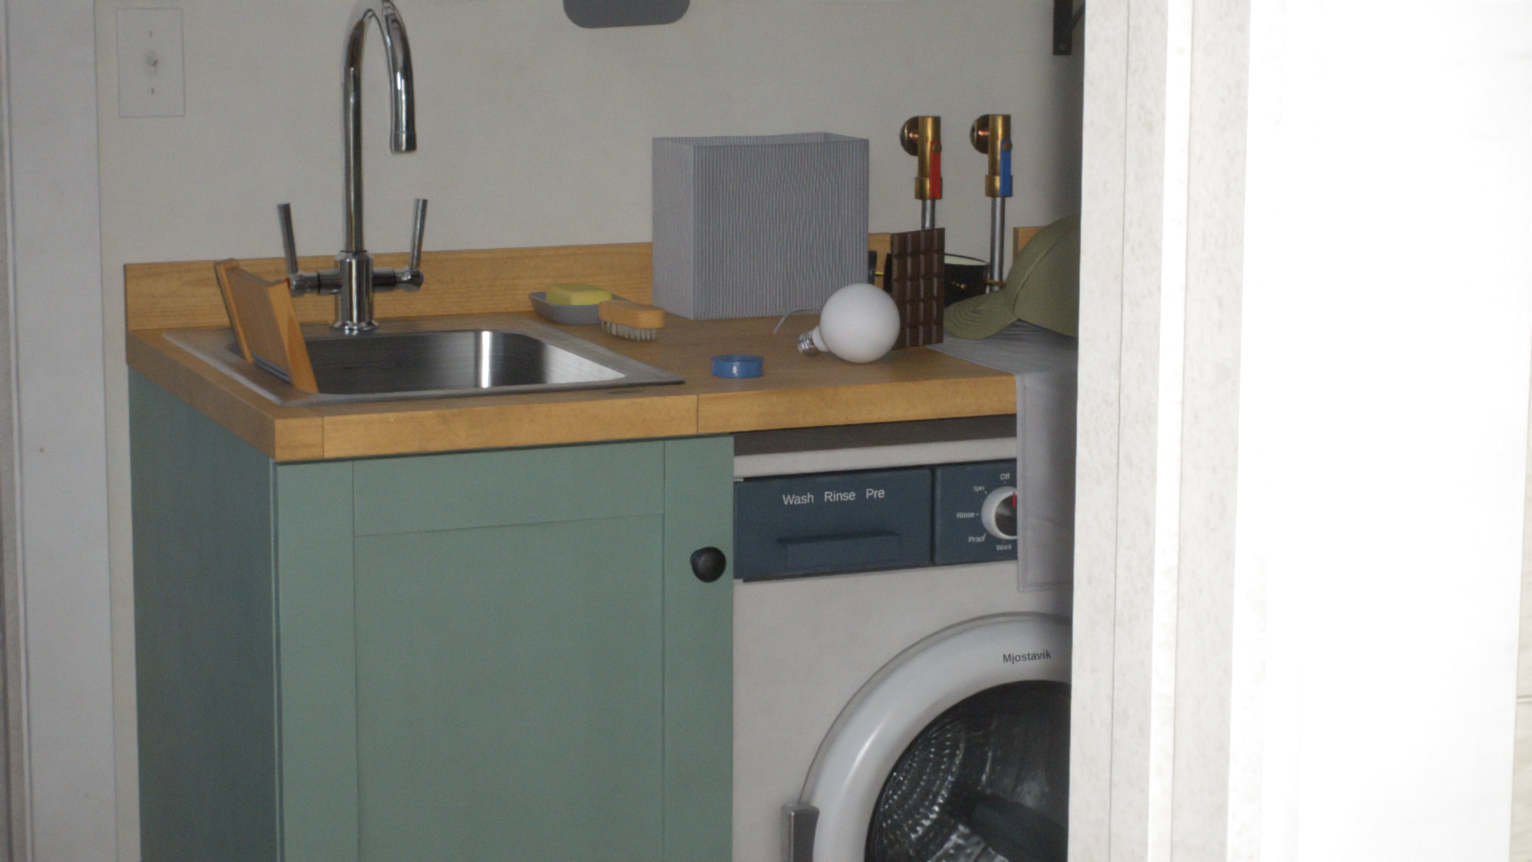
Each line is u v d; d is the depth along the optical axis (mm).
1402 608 1182
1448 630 1191
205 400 3211
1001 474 3305
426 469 3040
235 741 3187
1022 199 3930
